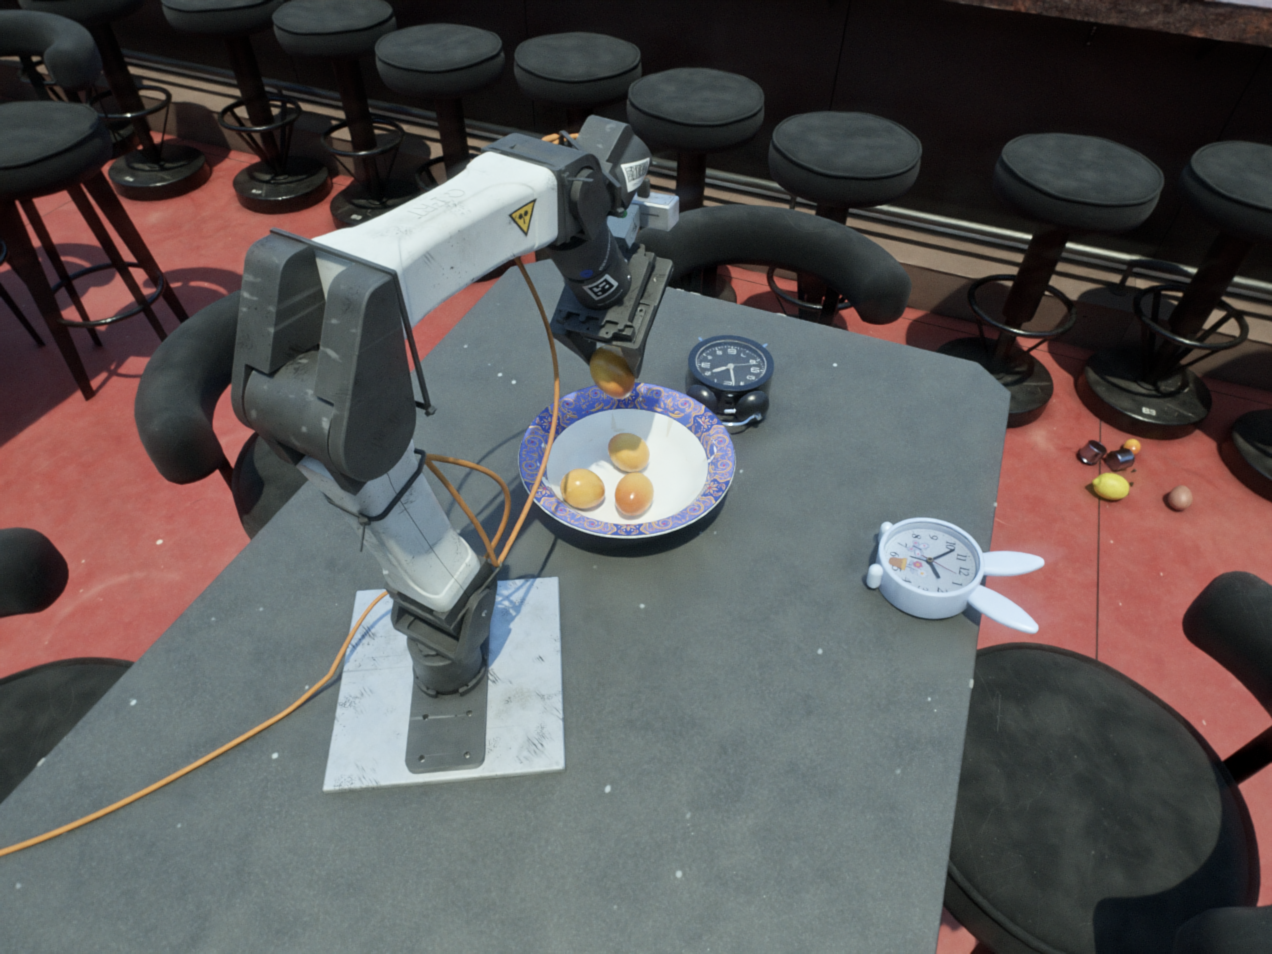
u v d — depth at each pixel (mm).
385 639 810
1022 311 2406
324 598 853
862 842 694
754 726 765
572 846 687
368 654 798
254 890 658
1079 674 1073
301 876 666
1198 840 927
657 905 657
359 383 447
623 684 792
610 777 728
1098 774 984
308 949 630
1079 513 2318
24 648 1947
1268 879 1646
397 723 749
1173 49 2386
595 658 811
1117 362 2684
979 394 1103
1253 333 2631
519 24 3086
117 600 2046
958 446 1032
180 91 3750
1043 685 1059
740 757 744
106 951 626
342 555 892
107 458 2383
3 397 2555
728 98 2331
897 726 768
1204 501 2361
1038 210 2056
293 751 738
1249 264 2703
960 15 2529
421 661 718
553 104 2513
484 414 1054
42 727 990
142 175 3414
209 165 3639
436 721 741
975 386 1115
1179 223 2697
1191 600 2118
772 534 926
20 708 1005
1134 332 2744
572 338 796
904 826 704
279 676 790
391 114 3577
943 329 2911
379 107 3390
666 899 660
